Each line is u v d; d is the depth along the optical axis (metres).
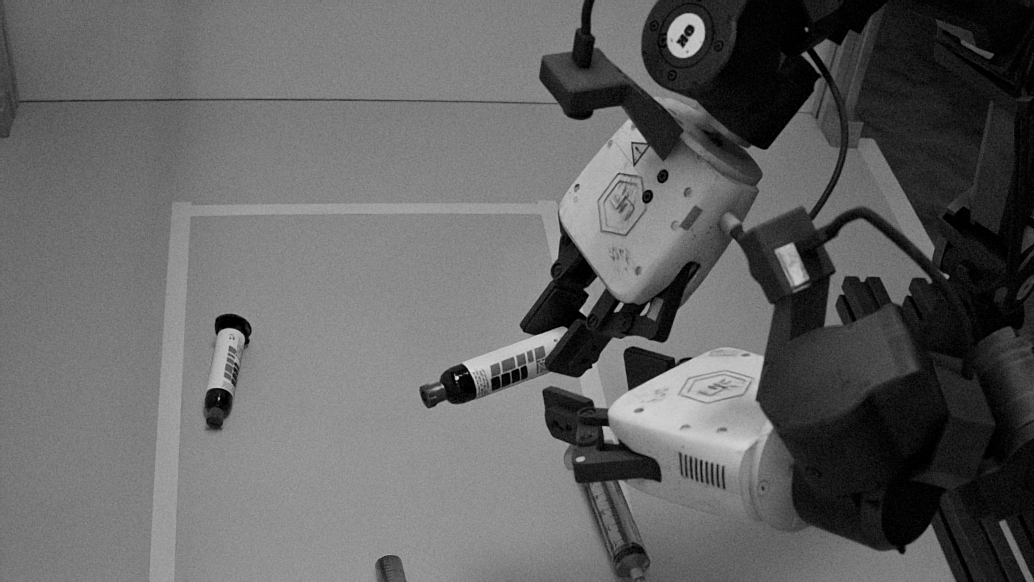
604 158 0.806
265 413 1.194
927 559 1.164
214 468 1.144
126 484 1.122
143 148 1.451
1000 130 1.028
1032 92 0.905
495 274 1.362
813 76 0.741
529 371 0.850
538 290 1.352
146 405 1.186
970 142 3.085
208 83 1.513
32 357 1.212
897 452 0.592
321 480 1.148
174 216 1.373
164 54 1.477
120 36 1.452
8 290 1.271
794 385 0.589
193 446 1.159
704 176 0.751
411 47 1.516
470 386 0.834
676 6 0.687
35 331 1.236
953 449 0.583
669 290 0.789
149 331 1.251
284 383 1.223
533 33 1.523
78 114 1.485
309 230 1.379
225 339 1.209
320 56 1.508
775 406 0.588
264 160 1.456
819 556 1.152
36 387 1.187
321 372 1.238
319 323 1.283
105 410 1.176
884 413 0.574
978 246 1.155
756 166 0.795
